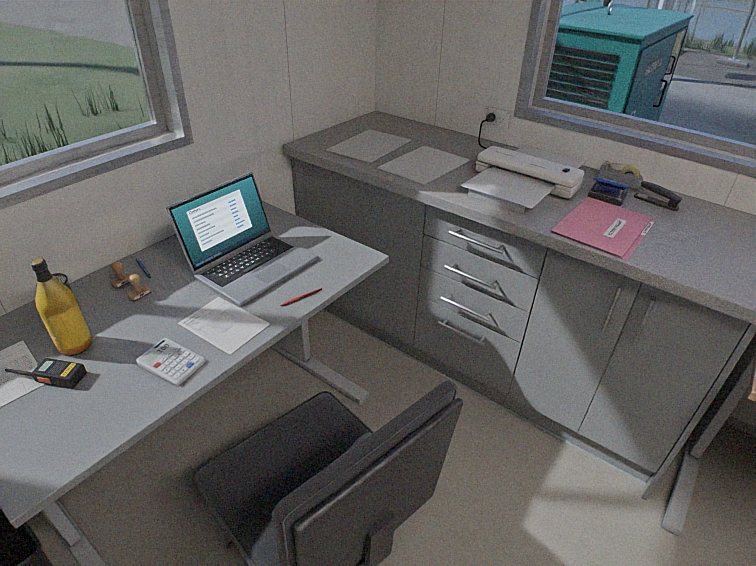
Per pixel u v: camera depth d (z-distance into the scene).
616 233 1.436
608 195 1.624
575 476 1.782
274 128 1.929
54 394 1.123
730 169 1.567
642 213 1.559
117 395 1.128
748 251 1.384
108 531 1.575
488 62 1.925
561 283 1.520
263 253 1.604
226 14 1.571
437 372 2.198
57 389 1.136
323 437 1.370
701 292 1.223
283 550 0.819
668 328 1.364
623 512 1.665
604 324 1.441
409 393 2.100
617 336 1.480
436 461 1.048
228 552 1.538
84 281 1.489
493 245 1.616
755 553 1.534
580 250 1.386
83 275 1.525
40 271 1.097
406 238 1.848
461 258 1.727
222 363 1.221
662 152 1.677
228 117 1.738
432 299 1.913
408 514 1.136
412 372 2.200
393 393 2.099
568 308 1.545
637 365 1.481
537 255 1.528
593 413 1.673
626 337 1.462
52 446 1.008
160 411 1.095
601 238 1.411
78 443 1.017
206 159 1.733
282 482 1.246
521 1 1.738
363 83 2.247
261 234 1.671
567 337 1.598
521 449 1.877
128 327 1.322
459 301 1.828
